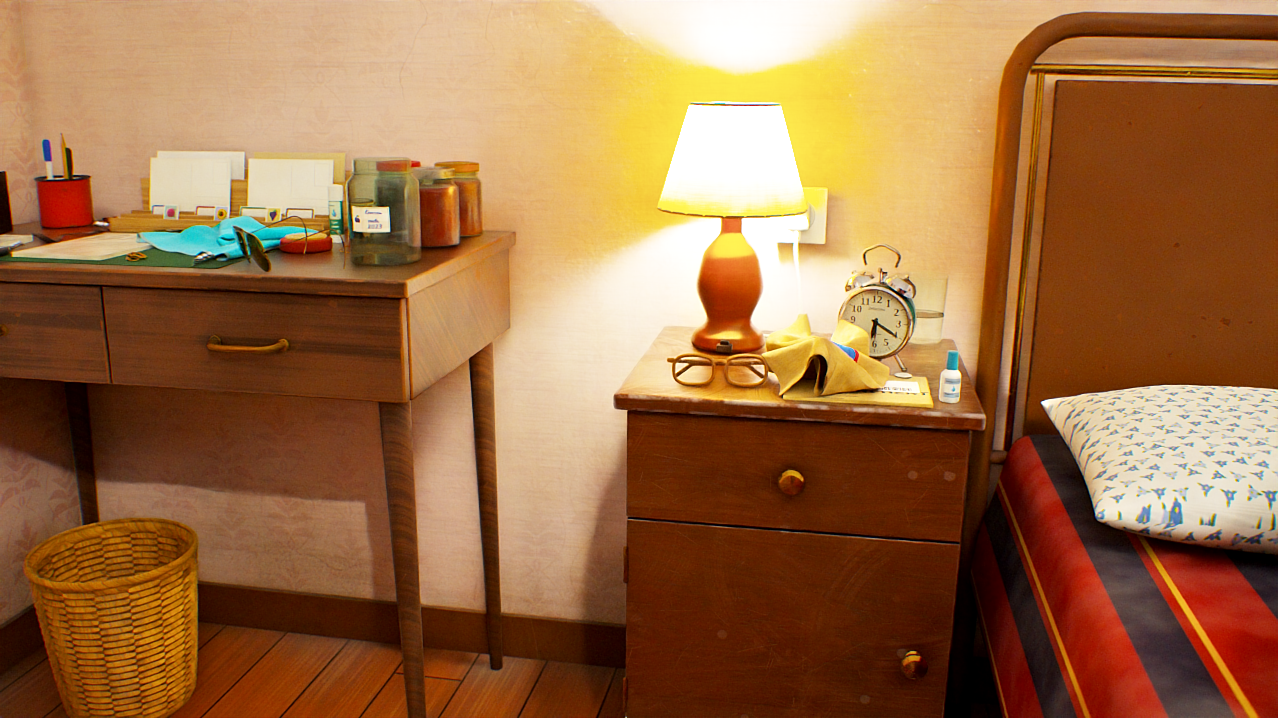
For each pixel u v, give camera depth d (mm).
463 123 1745
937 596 1359
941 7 1573
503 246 1696
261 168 1762
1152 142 1503
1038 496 1394
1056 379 1606
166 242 1577
